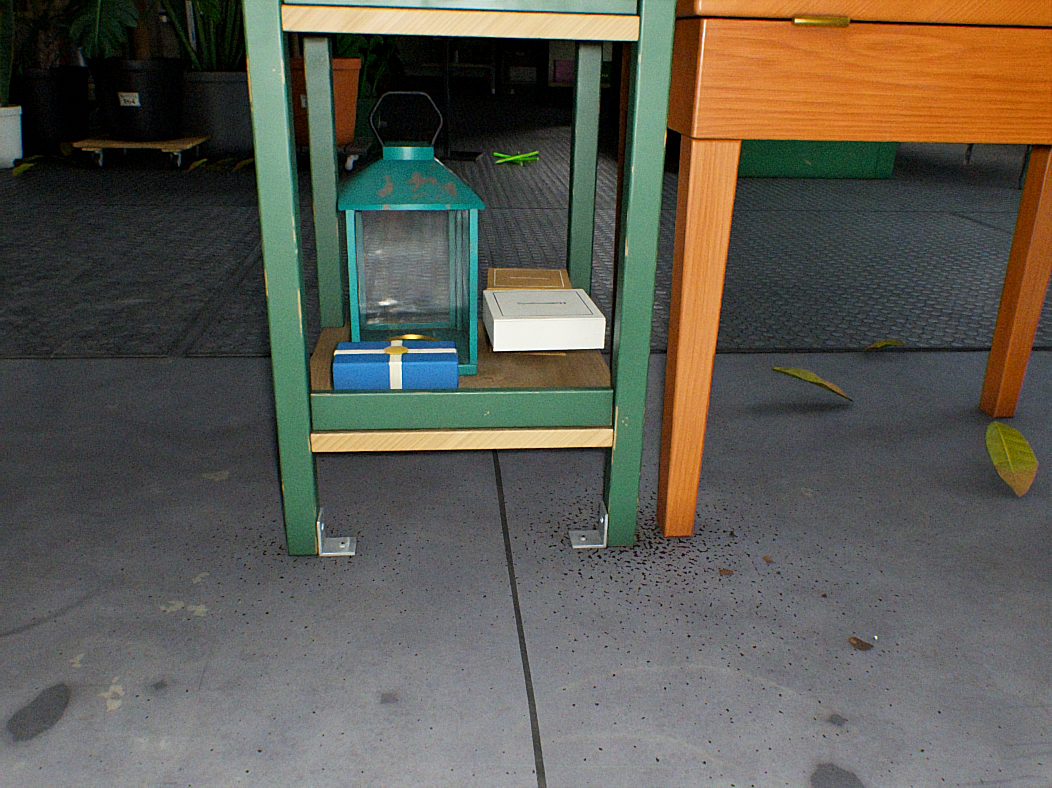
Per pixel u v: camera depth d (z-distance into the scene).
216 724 0.622
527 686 0.666
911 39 0.722
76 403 1.142
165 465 0.987
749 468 1.018
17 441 1.034
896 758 0.609
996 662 0.707
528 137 4.304
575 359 0.983
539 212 2.443
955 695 0.670
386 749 0.605
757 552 0.851
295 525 0.811
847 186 3.079
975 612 0.769
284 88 0.677
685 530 0.870
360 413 0.786
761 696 0.663
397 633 0.722
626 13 0.689
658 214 0.741
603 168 3.344
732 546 0.860
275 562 0.813
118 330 1.404
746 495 0.957
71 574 0.787
